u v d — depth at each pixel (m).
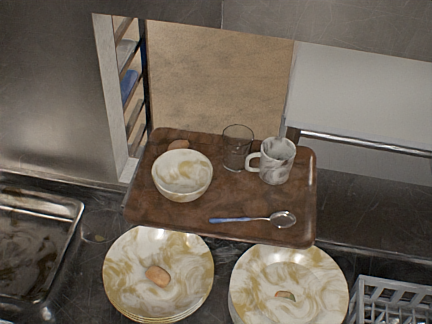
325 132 1.360
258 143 1.192
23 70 0.909
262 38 3.263
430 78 1.156
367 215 1.075
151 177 1.113
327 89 1.242
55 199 1.082
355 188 1.127
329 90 1.243
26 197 1.095
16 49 0.873
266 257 0.998
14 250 1.055
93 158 1.069
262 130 2.639
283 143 1.108
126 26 1.424
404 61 1.136
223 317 0.979
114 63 0.950
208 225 1.031
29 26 0.828
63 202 1.082
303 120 1.335
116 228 1.114
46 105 0.970
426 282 1.056
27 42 0.856
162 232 1.055
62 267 1.035
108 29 0.881
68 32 0.823
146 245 1.045
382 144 1.378
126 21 1.464
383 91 1.213
